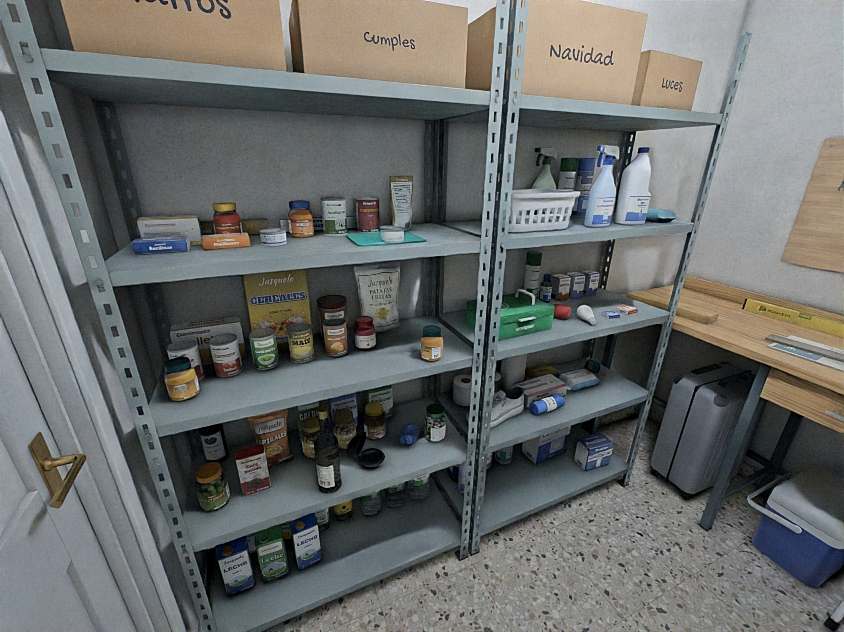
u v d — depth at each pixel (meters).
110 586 0.872
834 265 1.595
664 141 1.814
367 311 1.357
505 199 1.186
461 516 1.651
